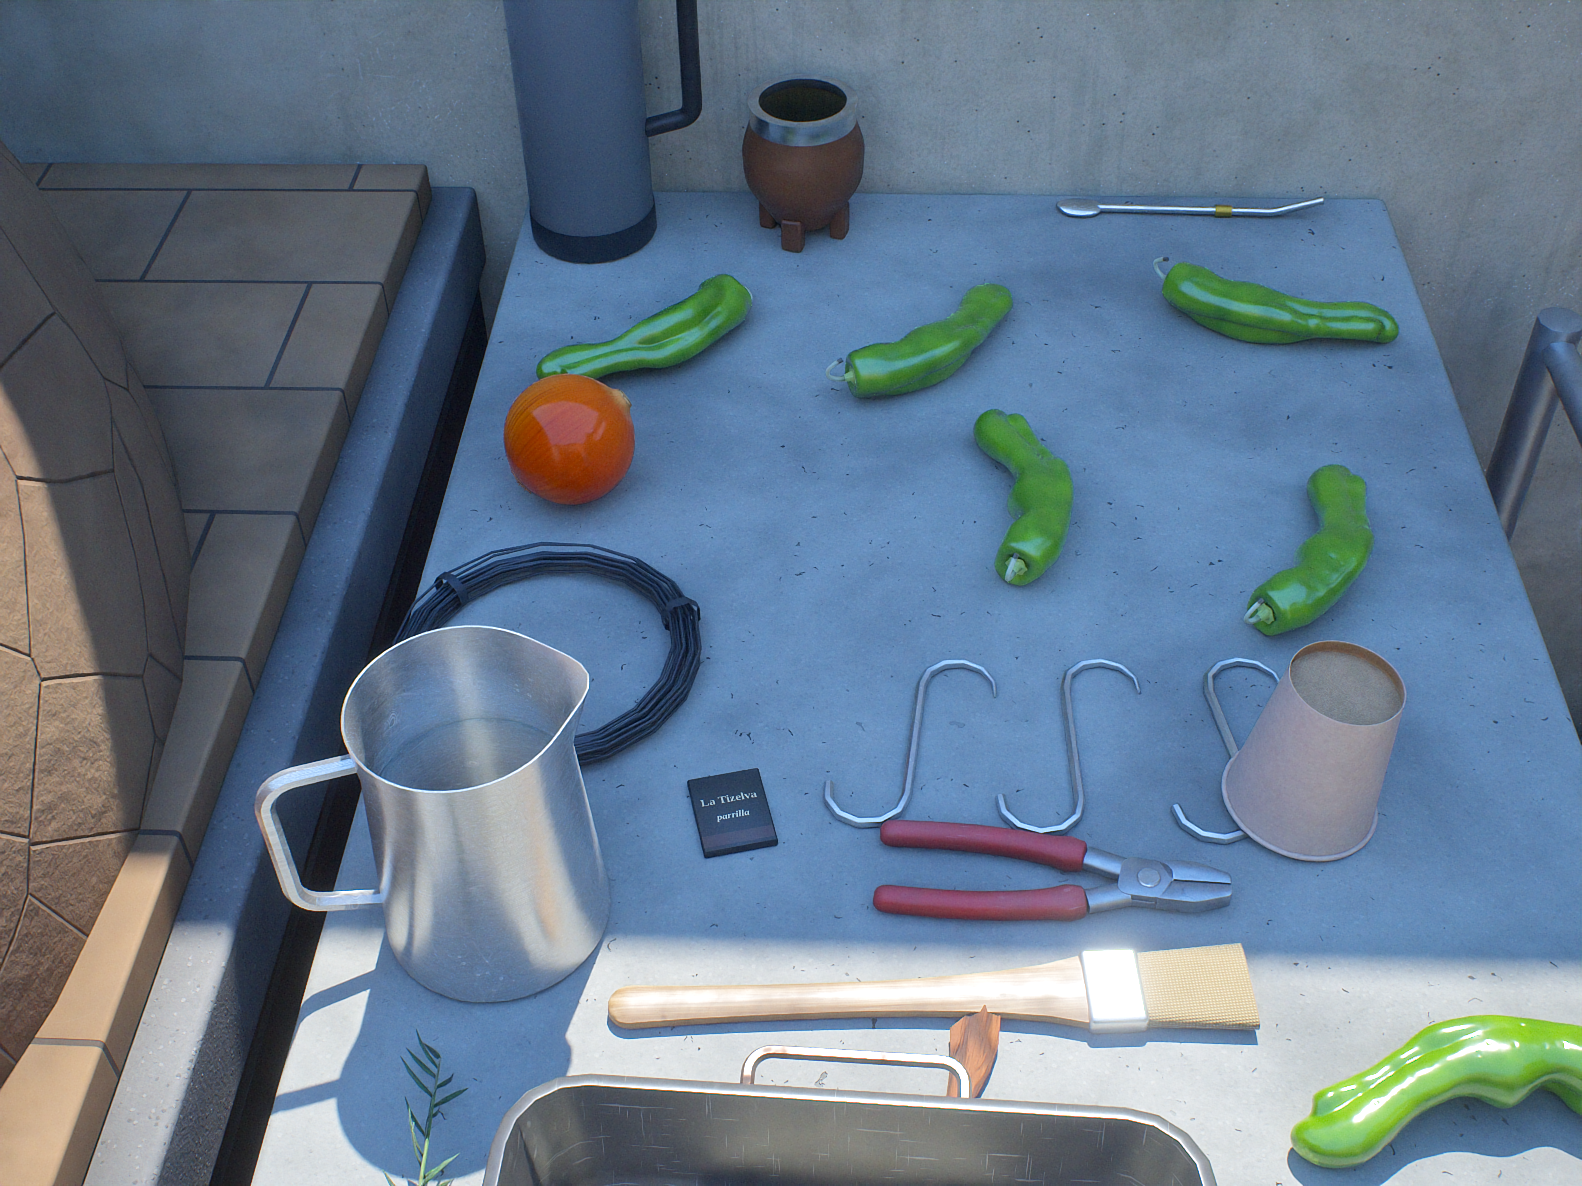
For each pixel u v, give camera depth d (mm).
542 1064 820
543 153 1241
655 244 1312
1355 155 1327
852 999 831
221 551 1033
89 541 867
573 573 1058
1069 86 1301
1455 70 1276
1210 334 1218
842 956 860
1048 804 925
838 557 1064
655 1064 819
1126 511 1088
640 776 944
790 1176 759
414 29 1295
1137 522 1081
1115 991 828
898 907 869
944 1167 748
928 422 1155
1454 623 1014
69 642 832
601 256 1289
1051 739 957
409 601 1242
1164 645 1006
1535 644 1000
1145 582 1043
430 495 1295
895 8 1266
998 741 957
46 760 803
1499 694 974
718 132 1340
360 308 1208
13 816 779
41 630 811
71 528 853
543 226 1289
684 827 918
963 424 1152
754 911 880
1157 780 935
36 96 1346
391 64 1316
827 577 1051
